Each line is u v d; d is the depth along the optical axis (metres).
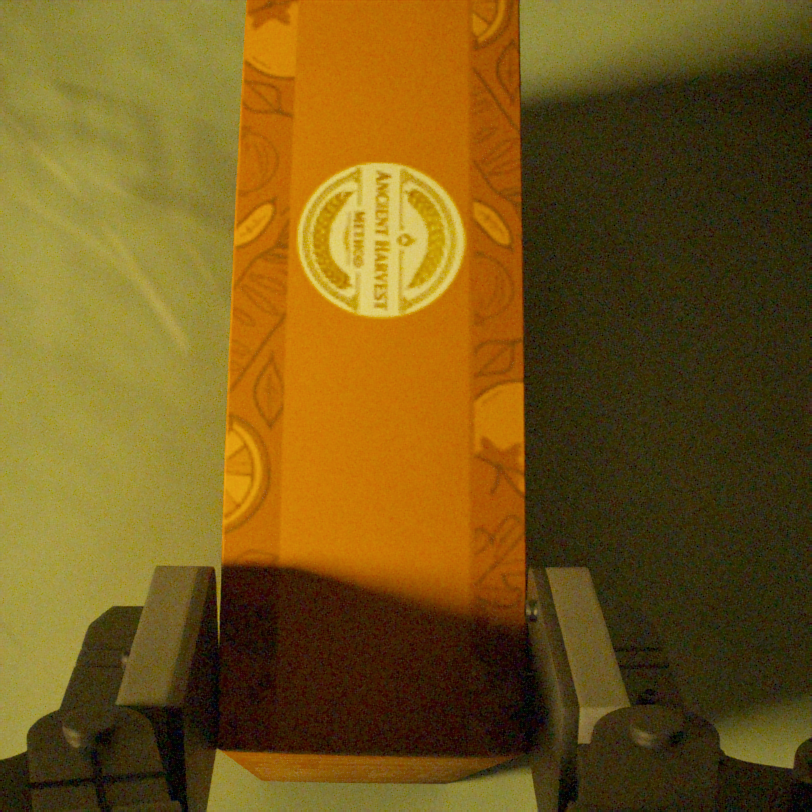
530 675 0.183
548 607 0.176
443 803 0.309
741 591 0.324
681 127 0.350
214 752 0.186
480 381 0.199
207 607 0.179
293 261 0.201
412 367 0.199
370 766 0.227
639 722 0.147
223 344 0.331
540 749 0.175
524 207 0.343
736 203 0.346
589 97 0.351
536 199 0.344
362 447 0.196
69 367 0.328
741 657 0.320
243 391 0.197
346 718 0.187
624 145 0.348
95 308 0.332
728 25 0.358
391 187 0.205
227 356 0.331
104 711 0.147
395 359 0.199
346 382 0.198
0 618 0.314
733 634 0.322
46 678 0.311
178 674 0.160
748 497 0.329
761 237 0.344
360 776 0.271
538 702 0.178
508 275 0.203
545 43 0.354
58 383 0.327
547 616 0.174
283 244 0.202
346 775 0.267
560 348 0.335
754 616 0.323
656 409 0.333
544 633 0.172
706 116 0.351
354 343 0.199
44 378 0.327
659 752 0.145
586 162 0.347
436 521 0.194
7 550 0.317
